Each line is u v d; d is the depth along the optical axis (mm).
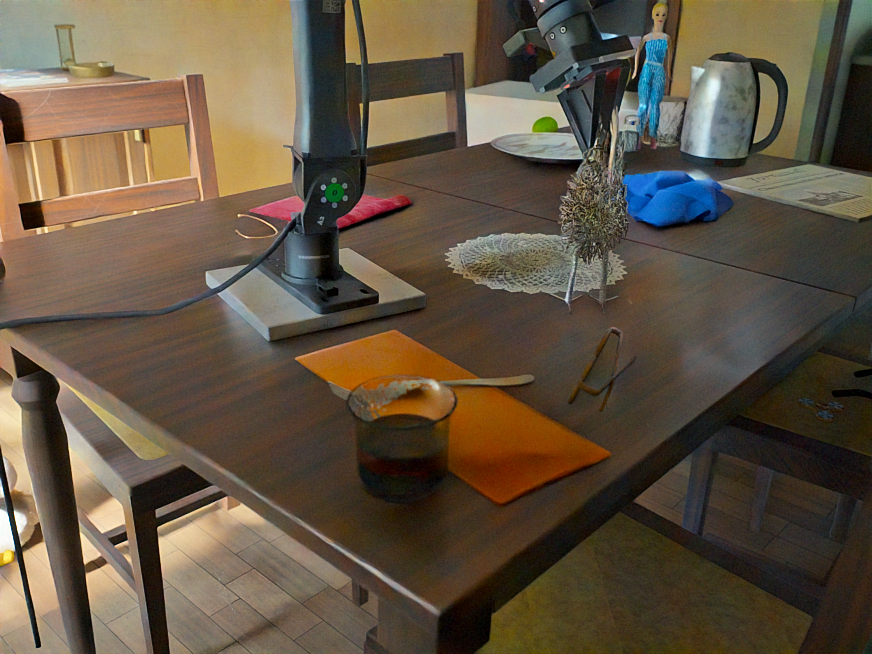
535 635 917
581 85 957
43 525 1205
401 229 1236
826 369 1546
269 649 1496
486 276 1057
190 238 1172
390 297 940
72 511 1214
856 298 1030
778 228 1290
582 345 877
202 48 2883
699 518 1445
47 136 1376
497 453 675
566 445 689
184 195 1560
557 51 938
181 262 1080
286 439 692
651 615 950
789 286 1055
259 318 877
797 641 919
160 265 1068
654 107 1780
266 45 3068
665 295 1016
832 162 4321
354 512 603
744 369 834
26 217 1378
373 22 3410
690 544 1075
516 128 2481
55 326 887
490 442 690
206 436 693
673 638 918
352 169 914
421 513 604
